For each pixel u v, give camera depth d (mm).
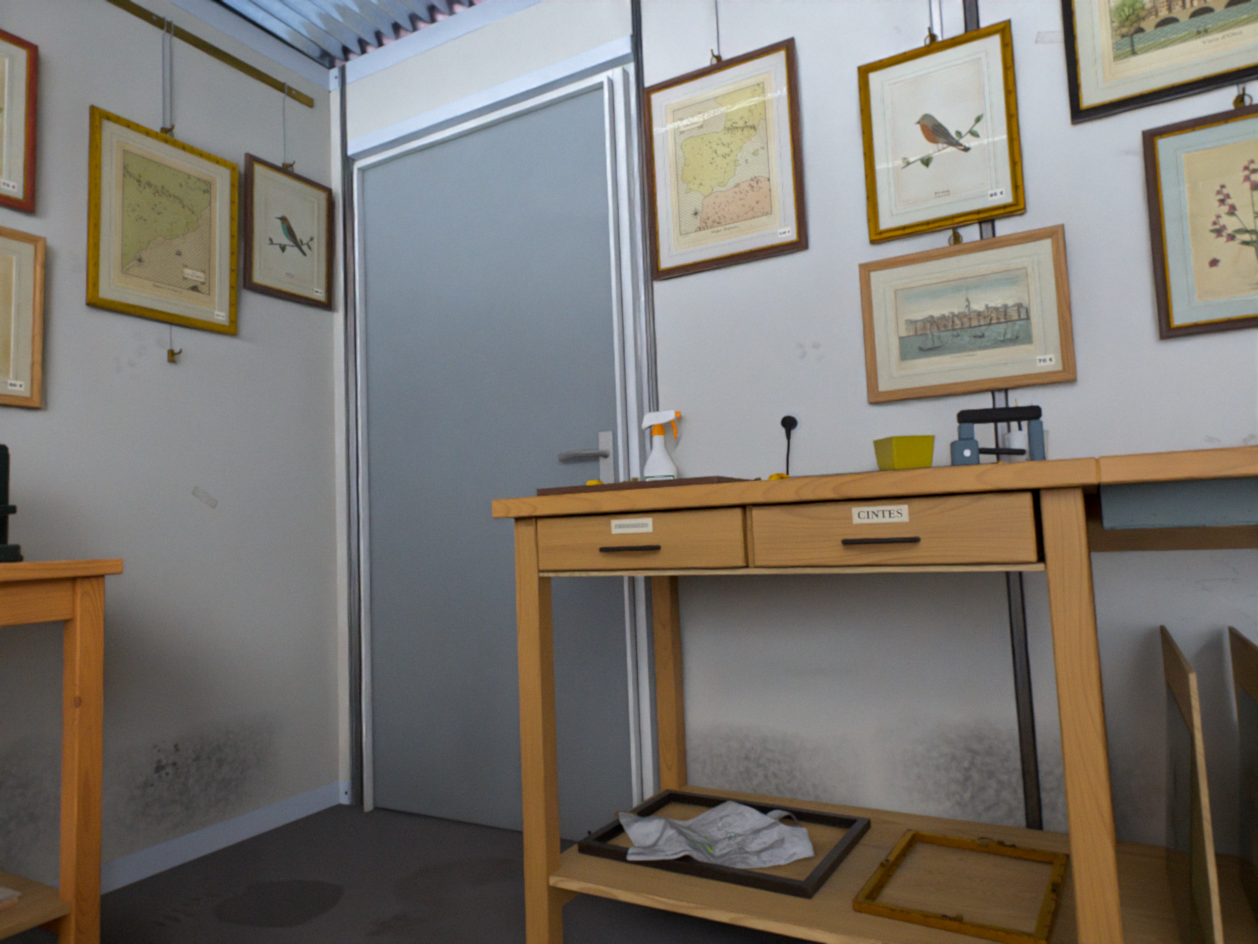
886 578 1830
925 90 1811
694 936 1664
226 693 2315
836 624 1879
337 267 2750
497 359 2396
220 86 2445
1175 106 1609
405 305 2587
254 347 2476
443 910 1828
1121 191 1645
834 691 1874
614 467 2185
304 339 2638
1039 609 1679
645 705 2107
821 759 1881
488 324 2419
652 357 2147
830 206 1934
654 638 2021
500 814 2311
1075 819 1092
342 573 2668
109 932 1796
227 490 2364
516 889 1920
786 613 1937
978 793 1718
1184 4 1587
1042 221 1712
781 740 1928
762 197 1992
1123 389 1627
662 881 1456
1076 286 1676
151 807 2114
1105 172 1661
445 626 2443
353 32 2679
